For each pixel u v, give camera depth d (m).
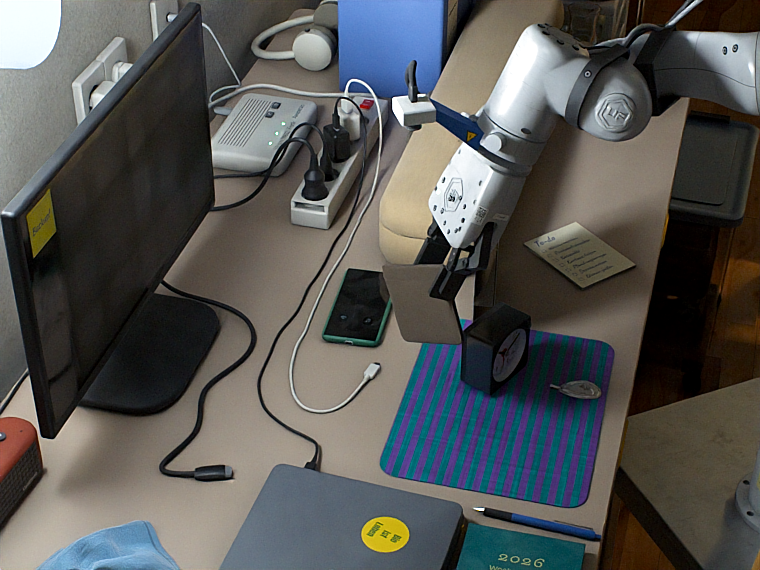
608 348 1.746
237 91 2.273
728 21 4.170
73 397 1.528
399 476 1.563
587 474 1.566
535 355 1.735
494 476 1.563
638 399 2.791
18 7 1.212
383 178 2.071
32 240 1.369
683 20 4.175
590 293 1.841
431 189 1.855
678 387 2.820
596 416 1.644
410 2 2.158
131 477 1.564
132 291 1.638
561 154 2.127
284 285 1.856
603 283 1.859
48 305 1.429
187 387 1.689
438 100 2.052
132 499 1.536
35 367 1.439
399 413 1.648
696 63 1.465
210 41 2.241
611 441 1.611
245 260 1.902
